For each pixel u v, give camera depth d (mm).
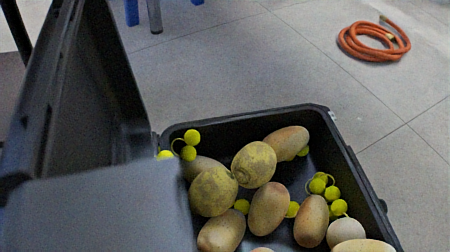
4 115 621
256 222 560
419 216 615
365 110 821
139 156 554
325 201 586
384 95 859
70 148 346
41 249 126
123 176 151
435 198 641
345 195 592
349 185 574
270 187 560
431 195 647
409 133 767
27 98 225
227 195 546
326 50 994
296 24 1093
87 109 434
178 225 134
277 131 649
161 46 1011
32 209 140
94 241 129
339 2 1211
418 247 570
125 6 1056
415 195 649
